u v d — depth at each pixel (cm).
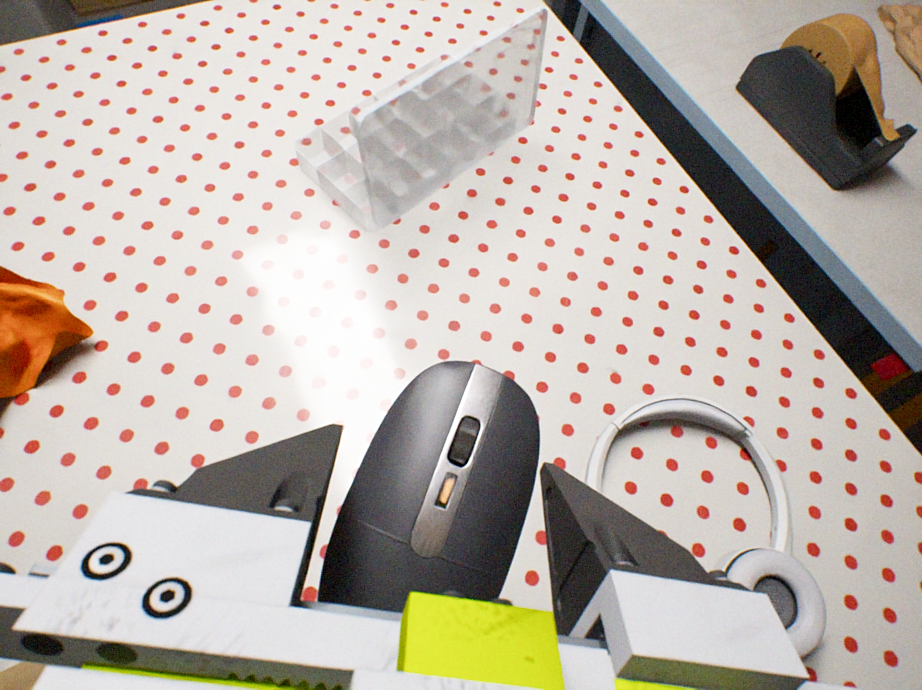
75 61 58.4
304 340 47.1
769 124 73.6
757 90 72.8
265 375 45.5
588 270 52.7
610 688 10.6
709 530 43.2
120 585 10.0
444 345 48.0
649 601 12.7
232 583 10.6
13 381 42.7
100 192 51.7
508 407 18.9
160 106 56.8
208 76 59.1
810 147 69.6
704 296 52.6
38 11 105.6
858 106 69.6
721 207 95.4
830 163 68.2
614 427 43.9
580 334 49.6
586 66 65.0
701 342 50.4
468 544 17.1
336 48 62.7
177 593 10.0
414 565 16.7
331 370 46.1
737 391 48.6
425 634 9.6
